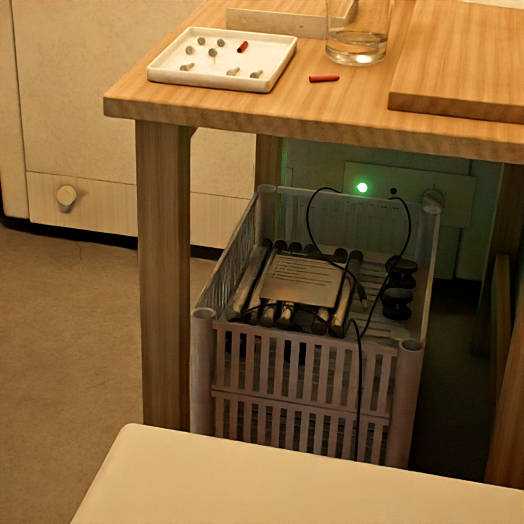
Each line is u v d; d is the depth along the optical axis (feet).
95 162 5.971
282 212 4.933
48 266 6.052
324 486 2.781
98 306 5.663
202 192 5.907
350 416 3.819
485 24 3.511
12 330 5.411
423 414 4.880
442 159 5.474
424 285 4.648
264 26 3.497
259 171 5.105
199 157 5.800
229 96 2.914
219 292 4.271
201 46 3.306
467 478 4.474
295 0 3.954
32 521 4.138
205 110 2.842
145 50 5.556
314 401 3.823
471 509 2.720
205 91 2.946
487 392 5.062
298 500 2.727
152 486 2.755
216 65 3.130
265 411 3.899
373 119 2.787
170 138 3.019
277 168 5.074
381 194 5.641
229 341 4.092
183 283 3.325
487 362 5.302
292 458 2.882
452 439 4.716
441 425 4.808
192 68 3.094
